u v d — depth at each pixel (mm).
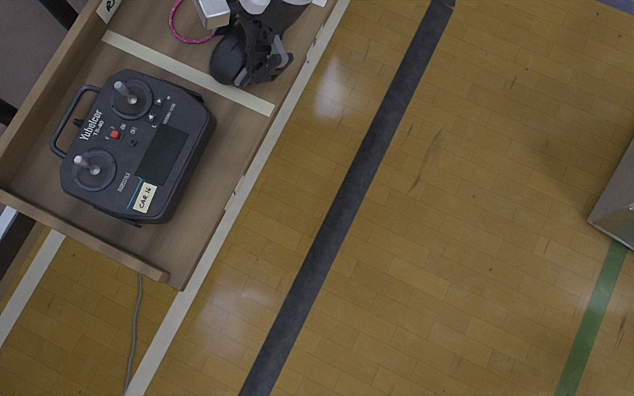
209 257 1654
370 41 1801
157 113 690
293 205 1684
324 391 1560
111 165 674
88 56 757
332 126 1738
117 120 689
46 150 729
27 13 958
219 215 704
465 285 1616
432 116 1737
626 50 1769
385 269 1633
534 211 1659
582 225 1646
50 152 729
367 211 1674
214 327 1608
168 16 769
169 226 702
